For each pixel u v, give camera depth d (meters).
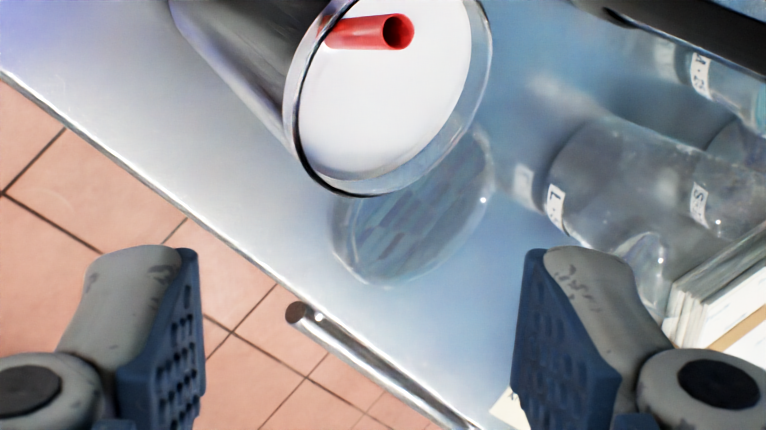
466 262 0.478
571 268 0.104
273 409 1.937
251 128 0.337
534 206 0.492
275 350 1.836
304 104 0.228
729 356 0.088
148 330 0.090
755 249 0.694
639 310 0.098
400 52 0.240
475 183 0.446
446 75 0.256
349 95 0.236
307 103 0.228
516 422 0.621
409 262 0.445
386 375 0.641
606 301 0.098
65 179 1.319
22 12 0.260
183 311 0.101
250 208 0.358
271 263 0.383
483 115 0.421
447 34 0.247
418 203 0.425
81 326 0.091
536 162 0.470
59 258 1.385
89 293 0.097
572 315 0.096
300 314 0.549
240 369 1.797
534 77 0.431
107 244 1.429
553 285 0.102
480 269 0.490
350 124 0.242
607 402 0.088
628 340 0.090
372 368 0.624
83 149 1.312
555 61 0.435
